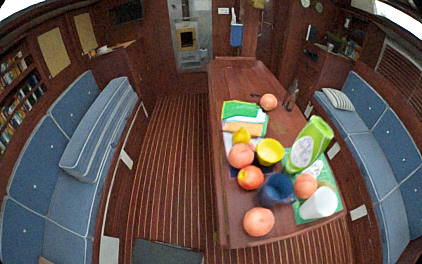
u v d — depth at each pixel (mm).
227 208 410
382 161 721
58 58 768
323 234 802
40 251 281
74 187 717
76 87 984
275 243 843
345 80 1282
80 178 719
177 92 2081
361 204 700
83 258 417
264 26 1976
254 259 779
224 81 899
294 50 1575
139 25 1290
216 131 653
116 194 936
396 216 347
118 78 1236
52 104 757
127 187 1105
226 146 562
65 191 684
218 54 1675
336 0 827
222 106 728
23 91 512
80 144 685
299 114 683
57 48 714
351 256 556
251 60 1161
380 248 301
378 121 843
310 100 1524
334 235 764
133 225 957
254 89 834
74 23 776
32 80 558
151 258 537
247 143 522
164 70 1798
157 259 537
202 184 1220
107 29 1226
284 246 813
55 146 749
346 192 923
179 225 985
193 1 1141
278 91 825
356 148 868
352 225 739
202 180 1245
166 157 1409
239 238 346
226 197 434
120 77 1251
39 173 544
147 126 1704
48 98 690
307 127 332
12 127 384
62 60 828
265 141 506
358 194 764
